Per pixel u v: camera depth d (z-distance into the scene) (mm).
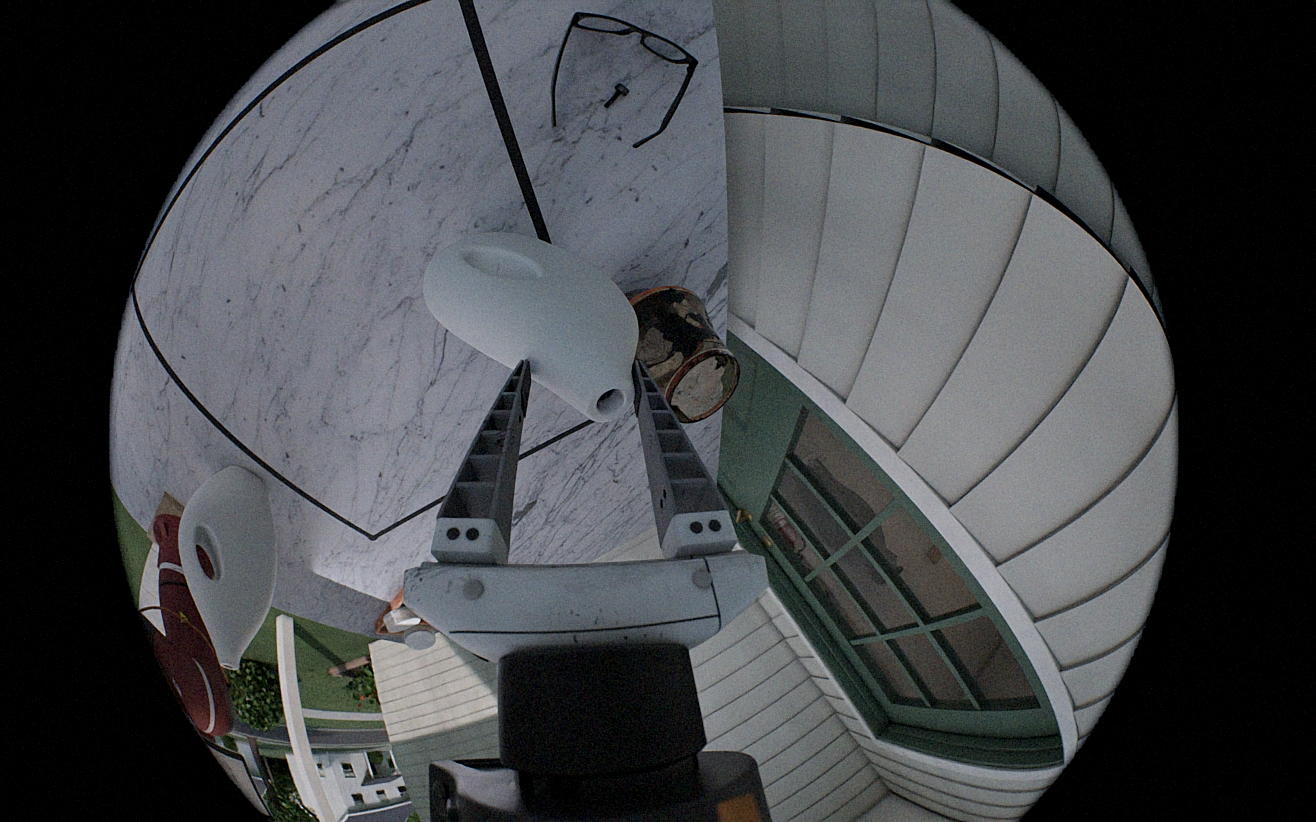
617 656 66
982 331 224
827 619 1019
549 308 181
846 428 497
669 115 269
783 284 480
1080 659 118
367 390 355
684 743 57
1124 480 91
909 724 664
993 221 160
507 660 69
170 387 141
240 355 212
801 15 264
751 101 530
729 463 1282
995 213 153
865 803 735
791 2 246
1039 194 112
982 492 286
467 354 406
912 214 232
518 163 272
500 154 256
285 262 198
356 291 272
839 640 984
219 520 204
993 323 208
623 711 57
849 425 487
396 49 115
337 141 154
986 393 248
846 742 962
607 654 66
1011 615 254
